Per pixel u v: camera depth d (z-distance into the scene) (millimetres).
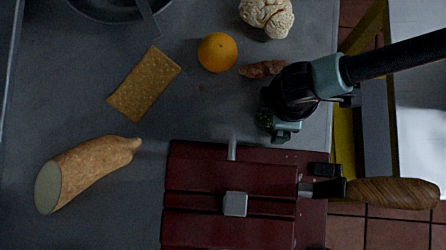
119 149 887
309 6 965
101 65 955
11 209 929
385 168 1558
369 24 1192
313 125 941
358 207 1798
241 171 568
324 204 918
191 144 931
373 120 1574
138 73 948
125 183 932
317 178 923
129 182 932
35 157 938
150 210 927
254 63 954
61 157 874
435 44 574
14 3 346
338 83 631
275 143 874
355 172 1658
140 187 931
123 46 959
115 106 942
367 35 1268
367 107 1578
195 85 950
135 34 961
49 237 923
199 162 569
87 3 946
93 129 943
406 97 1037
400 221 1792
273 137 856
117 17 945
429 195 462
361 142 1585
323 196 527
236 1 967
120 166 902
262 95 777
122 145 892
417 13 1055
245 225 562
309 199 919
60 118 945
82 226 925
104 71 954
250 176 567
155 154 937
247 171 568
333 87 637
